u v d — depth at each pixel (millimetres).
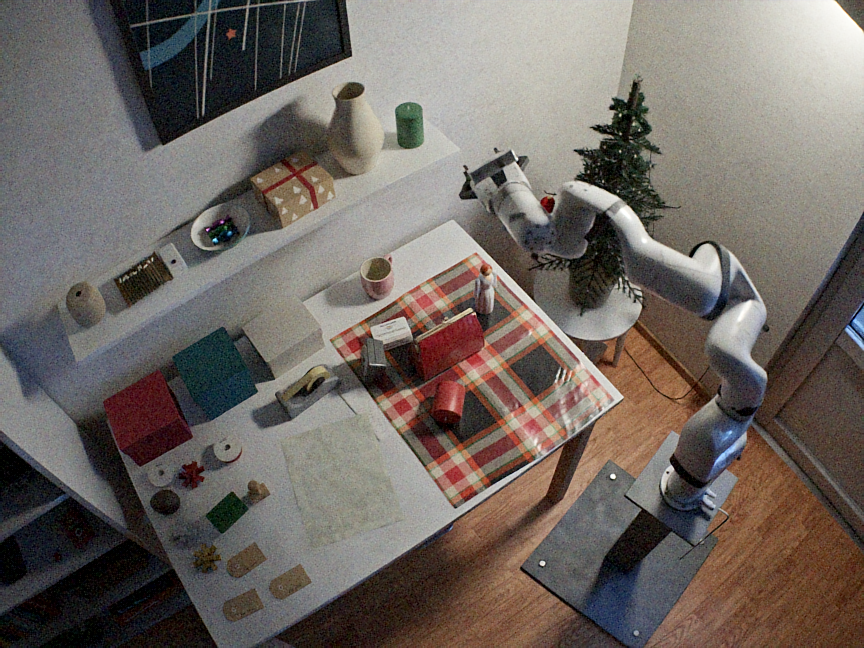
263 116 1264
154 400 1458
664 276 1069
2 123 885
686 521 1482
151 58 990
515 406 1570
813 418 2072
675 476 1463
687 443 1204
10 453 1100
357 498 1452
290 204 1282
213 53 1066
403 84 1431
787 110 1430
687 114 1749
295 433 1540
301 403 1546
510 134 1798
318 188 1305
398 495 1457
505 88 1643
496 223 2083
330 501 1448
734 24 1416
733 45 1460
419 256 1816
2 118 879
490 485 1466
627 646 1910
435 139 1451
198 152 1225
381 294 1704
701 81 1630
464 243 1838
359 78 1343
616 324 2078
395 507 1440
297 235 1318
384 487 1466
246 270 1555
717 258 1067
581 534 2123
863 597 1925
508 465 1491
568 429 1535
